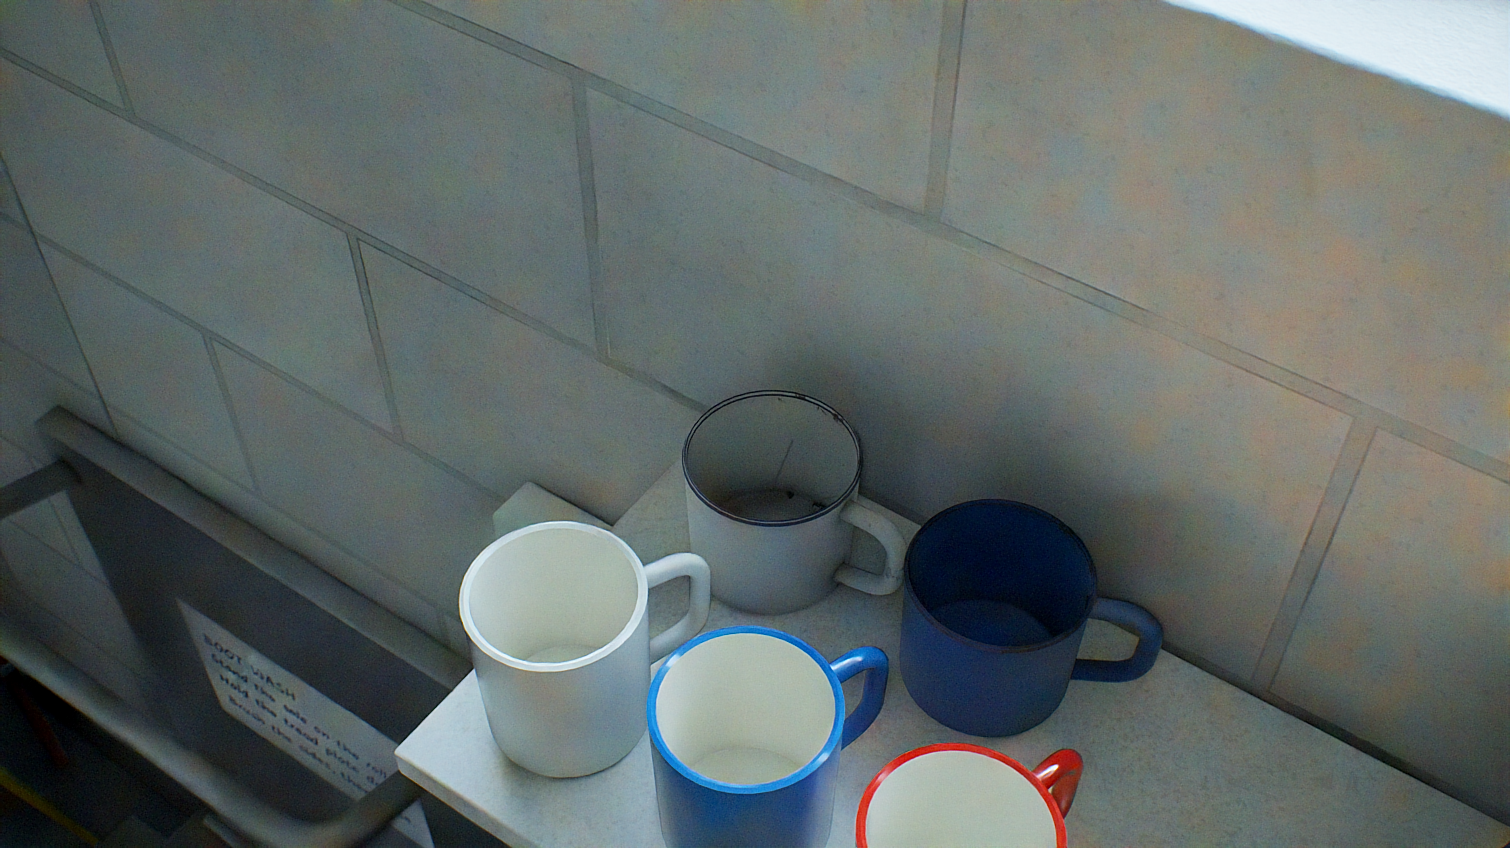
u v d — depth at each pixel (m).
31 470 1.742
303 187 1.042
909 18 0.672
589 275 0.918
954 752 0.677
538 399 1.035
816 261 0.799
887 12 0.677
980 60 0.664
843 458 0.837
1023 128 0.673
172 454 1.470
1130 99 0.633
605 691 0.727
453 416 1.116
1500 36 0.580
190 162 1.110
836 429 0.831
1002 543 0.806
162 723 2.079
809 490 0.879
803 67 0.724
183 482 1.498
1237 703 0.802
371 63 0.914
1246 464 0.717
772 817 0.681
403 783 1.294
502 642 0.788
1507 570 0.669
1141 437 0.744
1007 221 0.710
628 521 0.880
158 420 1.439
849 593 0.848
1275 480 0.713
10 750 2.388
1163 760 0.781
